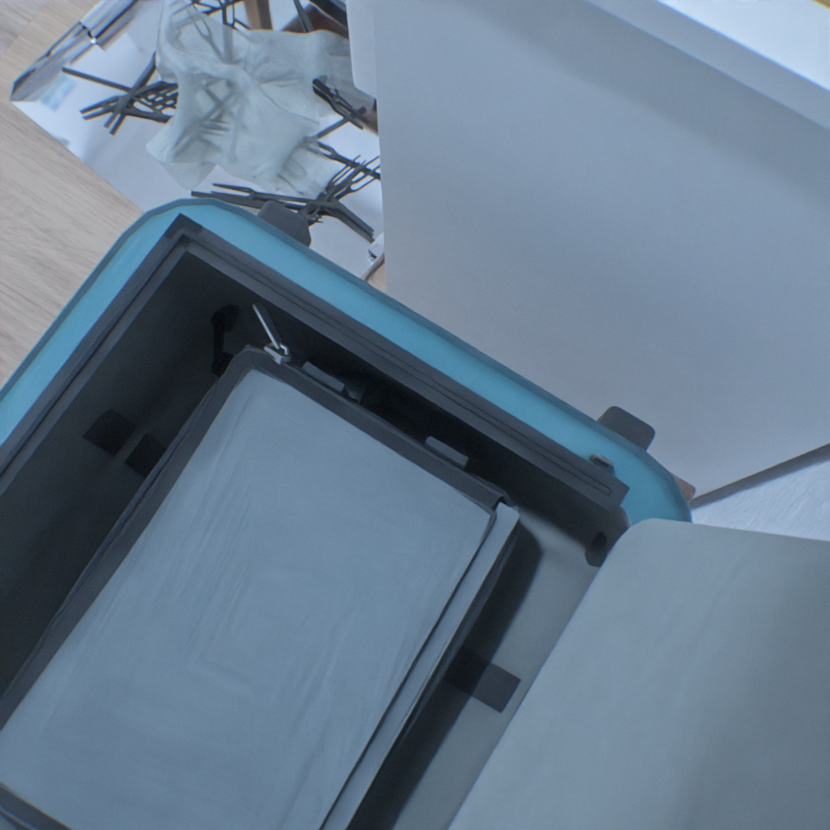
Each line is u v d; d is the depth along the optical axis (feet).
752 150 1.220
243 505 1.589
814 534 1.796
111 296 1.481
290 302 1.473
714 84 1.152
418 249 2.251
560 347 2.278
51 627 1.563
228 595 1.545
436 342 1.467
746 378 1.829
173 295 1.730
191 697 1.499
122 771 1.480
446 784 1.780
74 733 1.491
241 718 1.494
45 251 4.026
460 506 1.600
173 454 1.635
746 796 0.854
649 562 1.247
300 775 1.484
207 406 1.652
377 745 1.517
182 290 1.747
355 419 1.652
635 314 1.866
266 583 1.548
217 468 1.611
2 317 3.951
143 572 1.569
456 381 1.439
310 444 1.624
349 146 4.140
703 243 1.488
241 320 2.001
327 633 1.521
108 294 1.482
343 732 1.496
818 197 1.226
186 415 1.965
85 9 4.328
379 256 3.925
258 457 1.613
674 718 1.007
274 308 1.874
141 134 4.159
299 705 1.499
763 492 2.287
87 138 4.156
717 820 0.866
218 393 1.656
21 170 4.123
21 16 4.320
